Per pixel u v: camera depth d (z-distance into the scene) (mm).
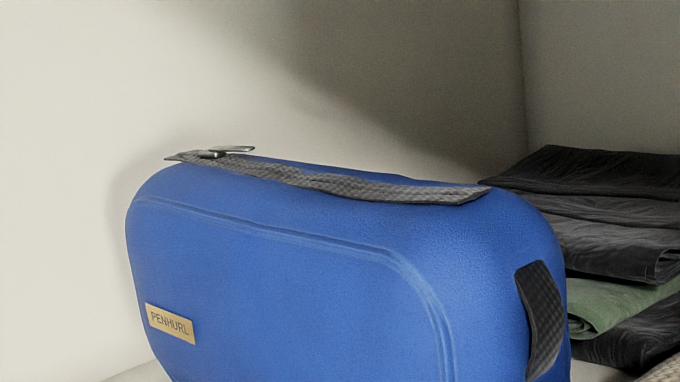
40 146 449
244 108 525
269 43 531
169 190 406
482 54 655
